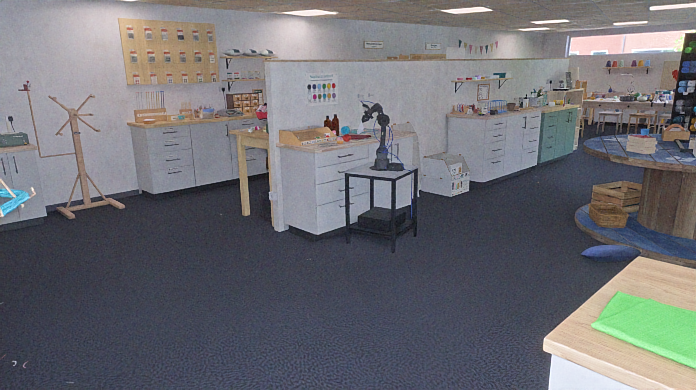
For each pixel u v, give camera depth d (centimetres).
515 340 268.7
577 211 480.6
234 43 653.5
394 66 524.8
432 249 402.6
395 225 391.2
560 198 547.9
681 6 720.3
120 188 582.1
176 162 573.9
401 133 476.7
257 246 416.6
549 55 1274.9
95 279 357.4
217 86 646.9
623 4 678.0
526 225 458.5
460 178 569.7
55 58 513.3
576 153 816.4
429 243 416.3
